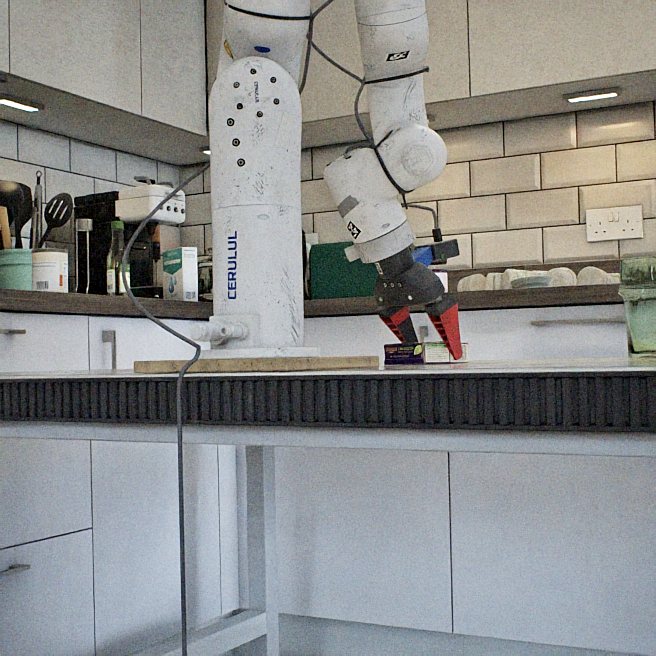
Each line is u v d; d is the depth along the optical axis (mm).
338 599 2332
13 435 1097
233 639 2037
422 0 1175
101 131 2771
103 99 2393
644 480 2002
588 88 2433
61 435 1059
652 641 1991
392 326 1345
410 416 808
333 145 3025
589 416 732
